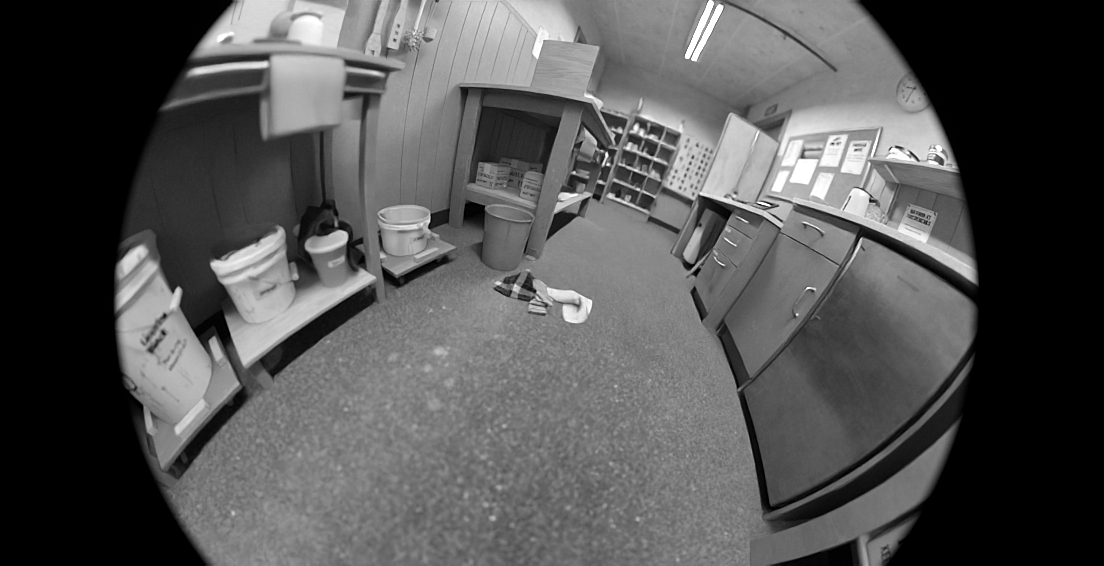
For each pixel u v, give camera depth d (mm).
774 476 414
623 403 680
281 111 159
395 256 843
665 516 396
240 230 305
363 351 565
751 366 786
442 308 812
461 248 1208
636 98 2841
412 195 1061
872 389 220
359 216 811
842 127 567
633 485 465
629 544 337
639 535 356
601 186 3803
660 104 2763
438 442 452
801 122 1008
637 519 390
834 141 667
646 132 2845
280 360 415
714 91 2174
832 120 644
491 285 1007
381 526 260
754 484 463
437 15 510
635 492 449
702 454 559
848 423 258
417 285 872
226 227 284
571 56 722
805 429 396
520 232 1021
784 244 775
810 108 854
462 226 1454
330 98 230
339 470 308
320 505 230
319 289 524
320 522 203
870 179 438
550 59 752
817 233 562
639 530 366
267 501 162
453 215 1367
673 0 860
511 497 397
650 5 1045
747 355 841
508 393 617
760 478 480
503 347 749
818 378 427
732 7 615
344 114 508
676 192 3402
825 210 507
